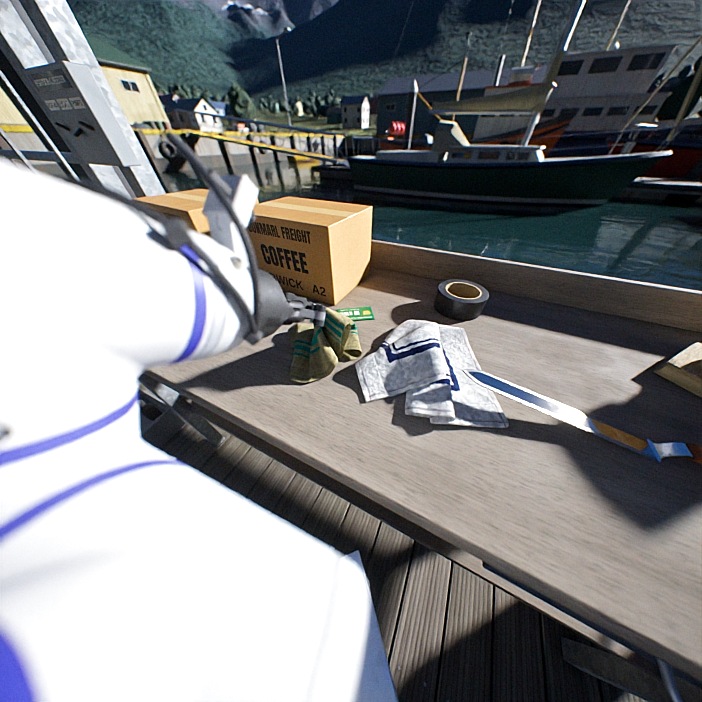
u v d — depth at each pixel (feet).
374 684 0.800
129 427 0.422
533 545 0.742
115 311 0.328
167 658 0.174
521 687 2.104
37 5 1.900
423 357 1.207
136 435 0.444
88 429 0.342
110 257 0.317
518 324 1.630
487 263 1.856
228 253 0.552
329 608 0.233
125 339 0.355
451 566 2.729
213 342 0.511
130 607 0.182
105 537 0.243
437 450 0.967
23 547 0.227
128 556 0.224
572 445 0.985
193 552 0.247
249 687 0.174
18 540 0.231
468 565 1.940
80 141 2.472
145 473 0.333
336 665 0.195
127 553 0.228
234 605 0.214
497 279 1.901
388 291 1.977
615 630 0.654
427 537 2.076
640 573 0.695
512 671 2.167
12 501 0.260
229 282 0.471
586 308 1.760
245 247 0.460
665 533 0.765
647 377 1.269
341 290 1.810
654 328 1.601
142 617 0.181
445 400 1.067
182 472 0.372
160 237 0.392
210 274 0.459
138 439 0.440
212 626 0.199
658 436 1.016
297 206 1.785
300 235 1.515
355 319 1.655
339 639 0.211
